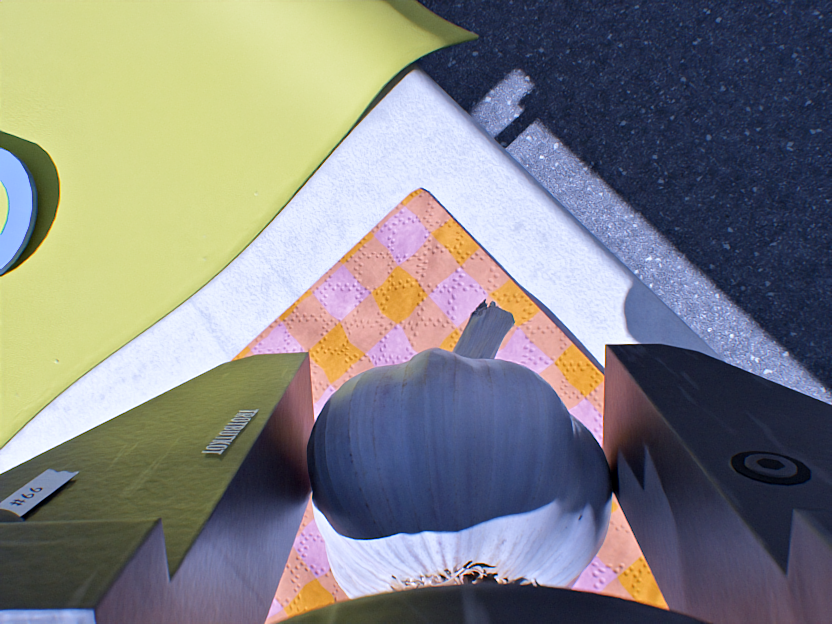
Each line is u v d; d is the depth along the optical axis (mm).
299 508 122
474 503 108
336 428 113
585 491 119
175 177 263
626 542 204
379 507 107
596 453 125
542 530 111
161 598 63
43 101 285
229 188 256
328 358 236
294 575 225
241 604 87
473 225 233
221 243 253
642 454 108
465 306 228
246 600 89
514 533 110
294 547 227
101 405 255
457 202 236
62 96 283
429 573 112
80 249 268
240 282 250
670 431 94
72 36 287
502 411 114
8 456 261
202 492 82
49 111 283
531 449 112
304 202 249
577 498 117
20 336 268
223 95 264
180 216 259
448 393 112
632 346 129
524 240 228
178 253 257
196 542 72
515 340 221
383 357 232
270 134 256
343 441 111
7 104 289
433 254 234
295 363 128
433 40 251
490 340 159
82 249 268
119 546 59
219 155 260
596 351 217
